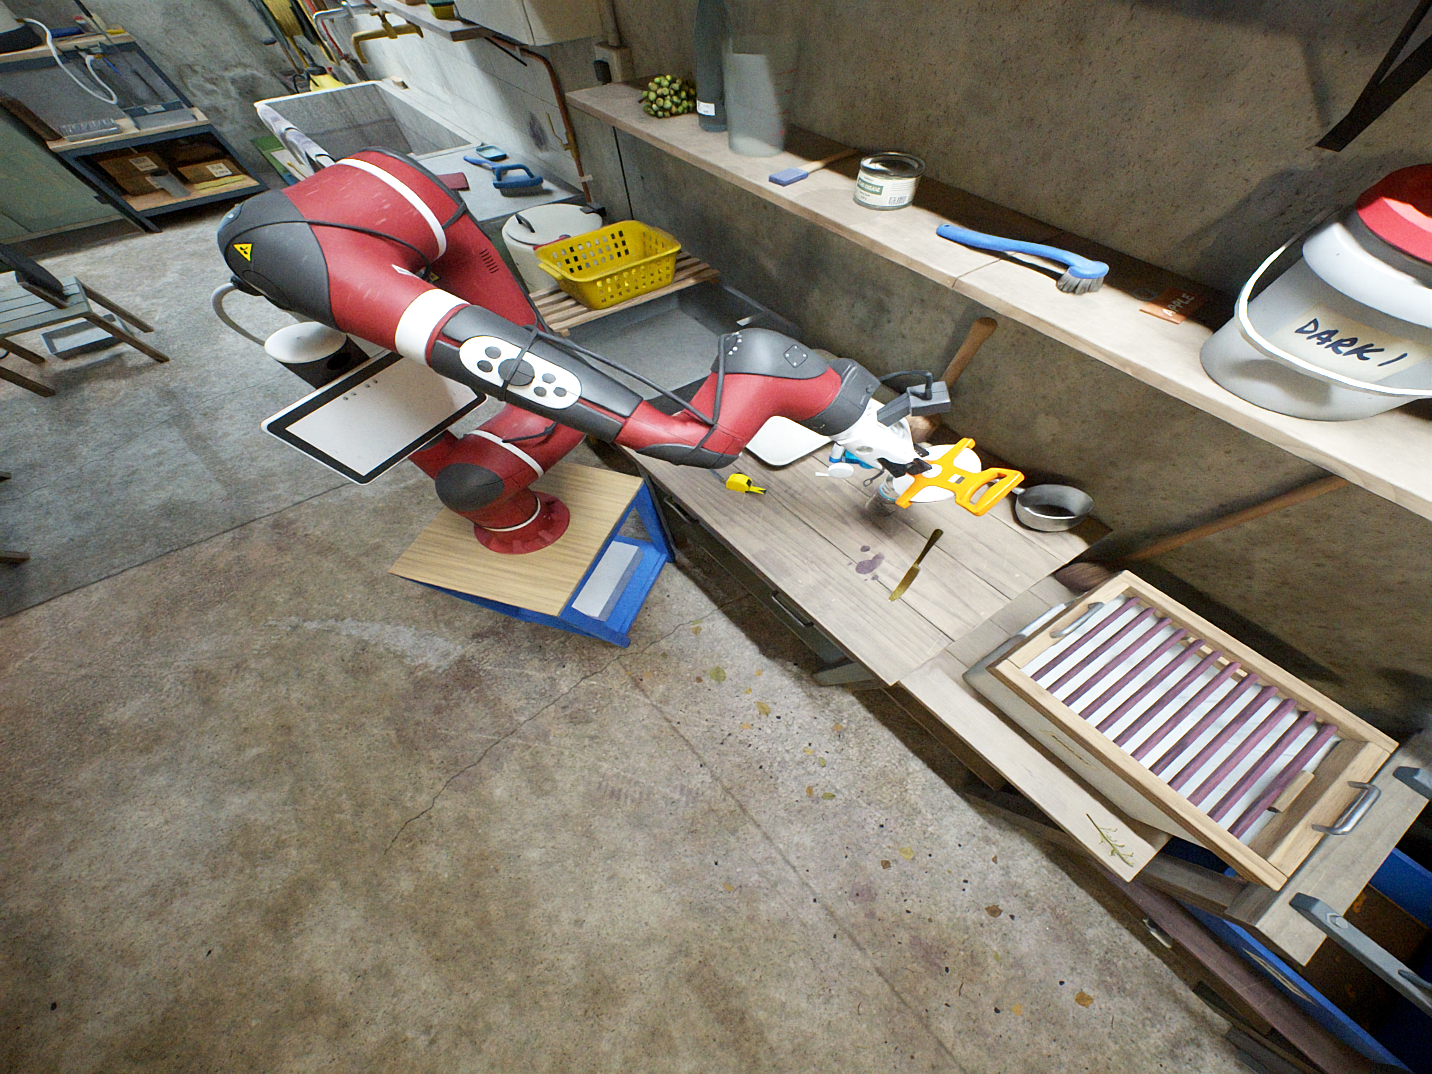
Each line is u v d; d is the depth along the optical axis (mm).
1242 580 857
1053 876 1282
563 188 1623
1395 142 448
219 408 2207
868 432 560
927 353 1025
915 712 1359
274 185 3354
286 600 1704
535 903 1253
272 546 1821
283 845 1321
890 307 1013
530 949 1205
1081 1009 1146
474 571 1014
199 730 1477
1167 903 991
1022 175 680
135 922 1234
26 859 1305
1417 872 877
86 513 1902
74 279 2198
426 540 1055
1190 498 824
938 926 1228
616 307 1231
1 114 2468
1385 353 403
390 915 1241
